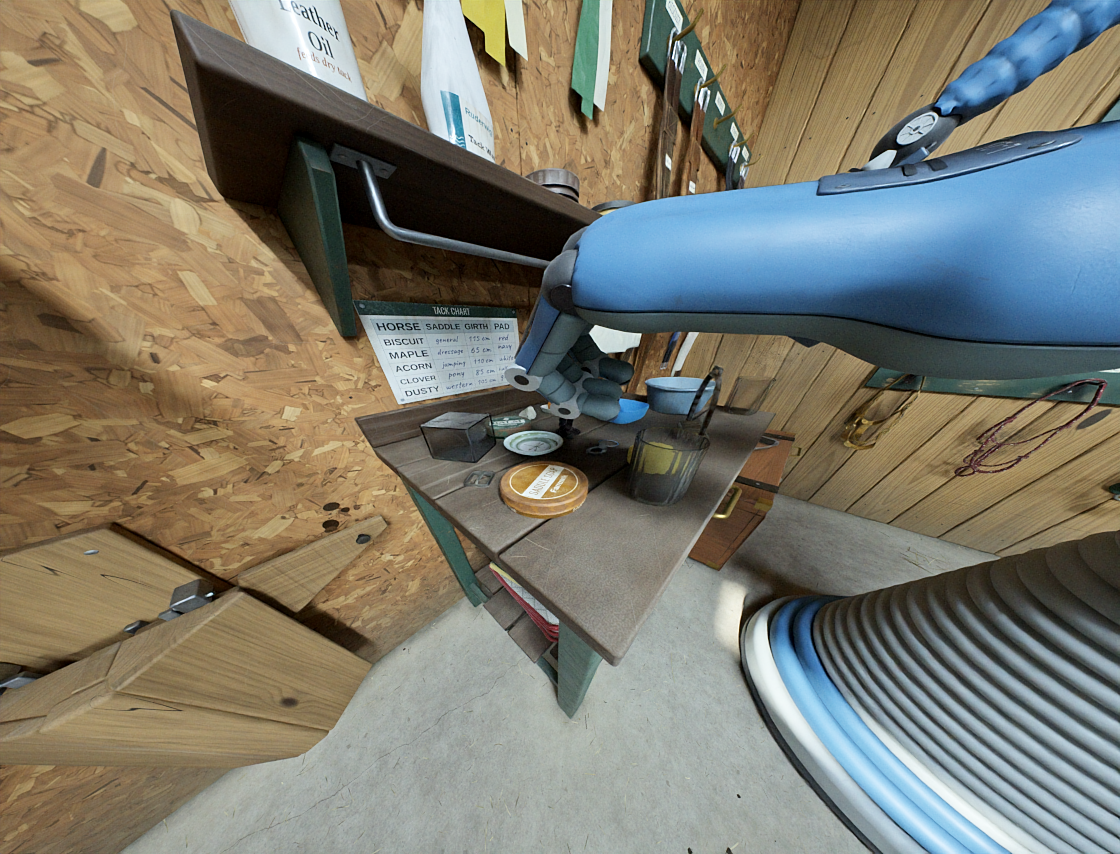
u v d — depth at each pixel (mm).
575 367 195
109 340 244
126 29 195
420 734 596
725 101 671
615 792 514
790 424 1227
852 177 71
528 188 266
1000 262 50
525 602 633
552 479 290
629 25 443
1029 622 331
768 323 81
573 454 400
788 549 1063
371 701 653
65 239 212
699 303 81
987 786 351
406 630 754
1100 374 703
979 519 985
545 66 386
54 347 228
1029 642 326
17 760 265
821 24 730
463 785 527
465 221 317
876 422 1025
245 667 358
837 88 759
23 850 368
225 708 338
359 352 383
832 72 752
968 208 53
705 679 676
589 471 350
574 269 91
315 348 347
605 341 511
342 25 185
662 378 636
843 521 1206
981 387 833
